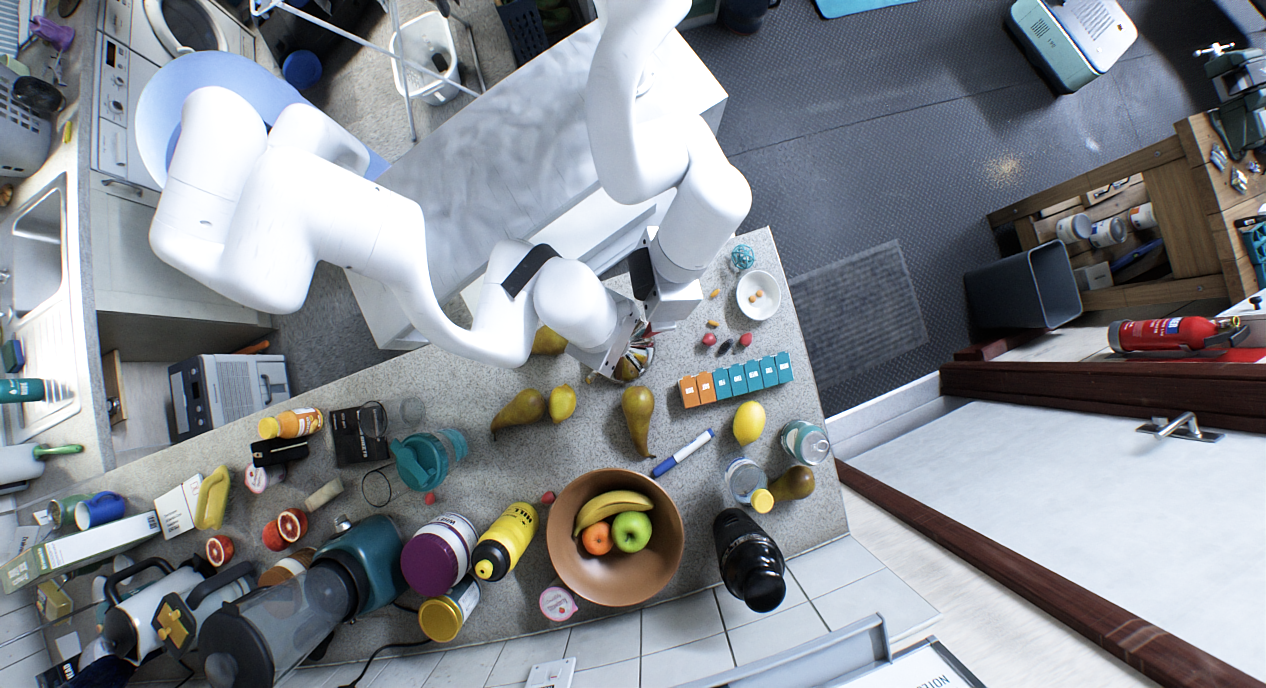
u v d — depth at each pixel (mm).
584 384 827
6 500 892
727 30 1788
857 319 1684
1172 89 1639
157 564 785
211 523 810
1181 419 633
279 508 850
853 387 1677
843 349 1681
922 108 1719
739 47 1780
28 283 997
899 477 1143
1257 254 730
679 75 871
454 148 889
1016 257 1342
